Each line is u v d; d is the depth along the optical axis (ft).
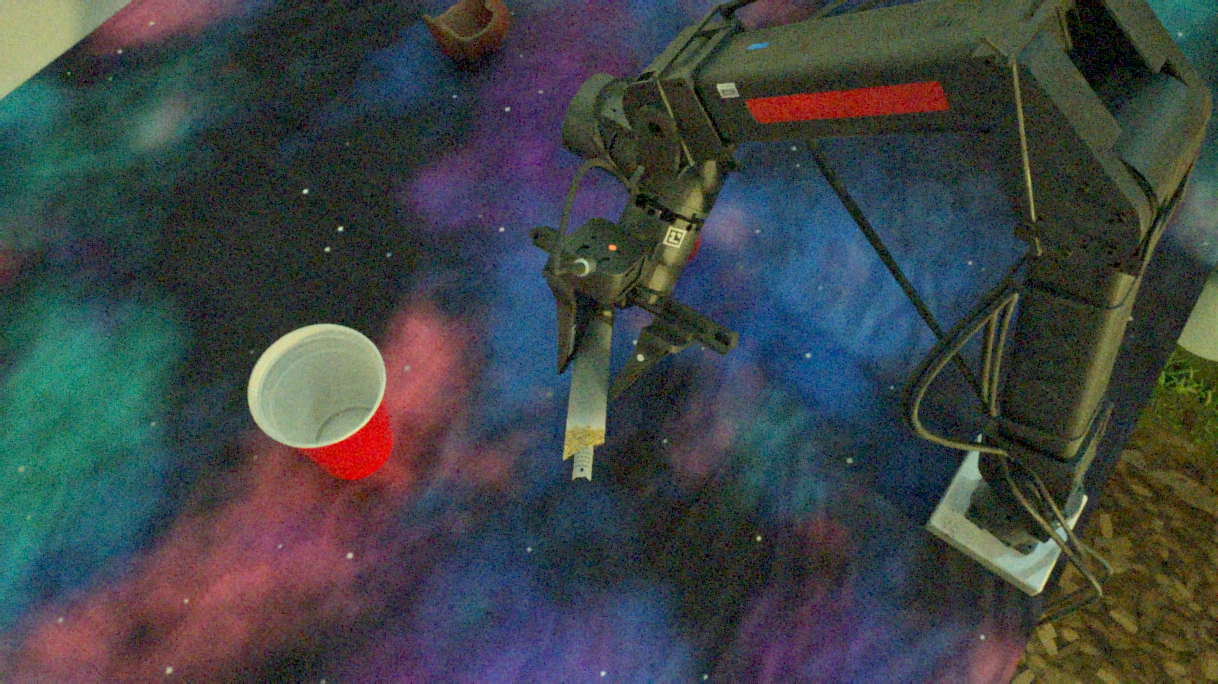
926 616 2.334
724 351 2.193
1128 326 2.717
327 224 2.844
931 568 2.389
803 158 2.980
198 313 2.698
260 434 2.532
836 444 2.539
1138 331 2.710
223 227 2.834
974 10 1.421
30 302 2.708
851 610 2.338
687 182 2.093
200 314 2.697
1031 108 1.302
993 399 1.883
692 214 2.145
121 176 2.915
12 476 2.470
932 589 2.364
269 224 2.841
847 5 3.289
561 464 2.503
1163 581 5.043
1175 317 2.732
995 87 1.313
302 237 2.821
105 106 3.042
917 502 2.468
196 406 2.567
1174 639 4.905
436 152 2.973
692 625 2.317
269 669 2.258
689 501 2.461
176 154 2.957
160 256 2.784
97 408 2.560
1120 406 2.601
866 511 2.455
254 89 3.082
